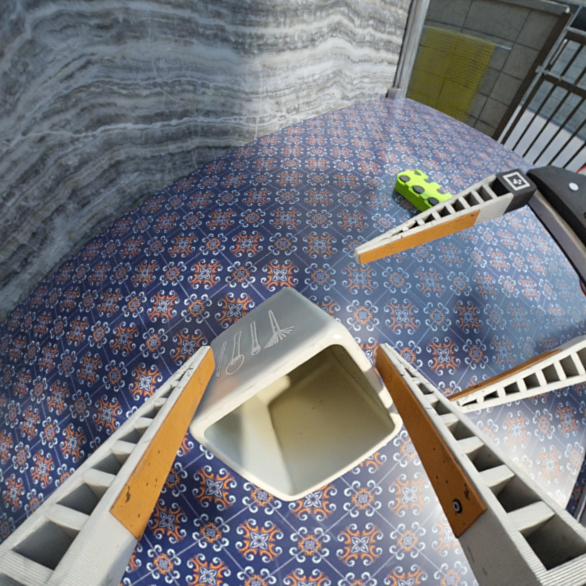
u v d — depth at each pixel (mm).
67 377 266
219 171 456
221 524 188
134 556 163
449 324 283
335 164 448
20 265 302
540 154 1117
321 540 178
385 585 147
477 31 933
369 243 129
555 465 176
